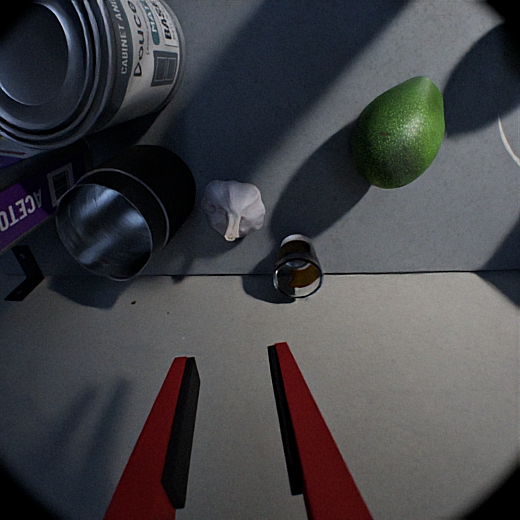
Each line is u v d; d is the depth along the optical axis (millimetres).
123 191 193
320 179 279
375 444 183
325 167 273
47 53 134
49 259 368
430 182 269
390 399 209
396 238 305
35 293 359
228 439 196
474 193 270
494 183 262
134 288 353
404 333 261
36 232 346
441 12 195
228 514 156
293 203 295
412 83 197
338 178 277
